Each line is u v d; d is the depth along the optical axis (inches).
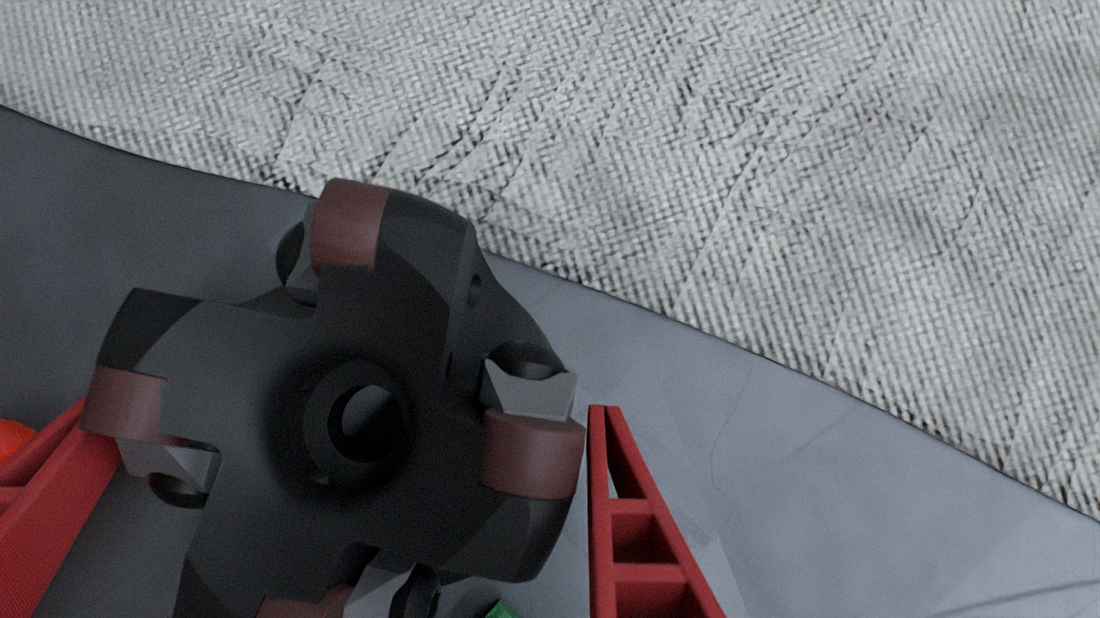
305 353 3.84
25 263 5.61
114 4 5.74
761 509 5.19
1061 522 5.09
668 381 5.31
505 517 3.46
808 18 5.51
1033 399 5.13
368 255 3.62
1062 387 5.13
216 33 5.68
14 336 5.55
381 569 3.85
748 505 5.19
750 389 5.28
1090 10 5.41
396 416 5.36
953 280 5.24
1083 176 5.30
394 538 3.62
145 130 5.62
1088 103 5.36
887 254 5.28
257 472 3.77
